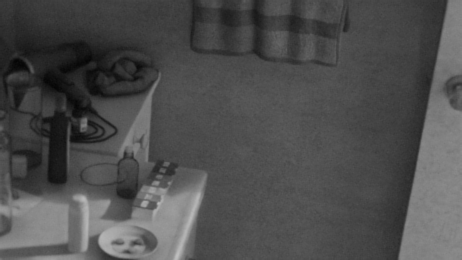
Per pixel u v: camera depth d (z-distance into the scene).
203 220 2.836
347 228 2.781
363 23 2.529
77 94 2.419
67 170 2.097
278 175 2.742
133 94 2.519
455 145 2.488
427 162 2.515
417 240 2.612
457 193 2.544
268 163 2.731
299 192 2.755
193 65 2.642
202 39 2.506
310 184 2.740
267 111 2.667
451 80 2.410
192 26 2.504
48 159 2.080
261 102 2.659
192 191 2.123
